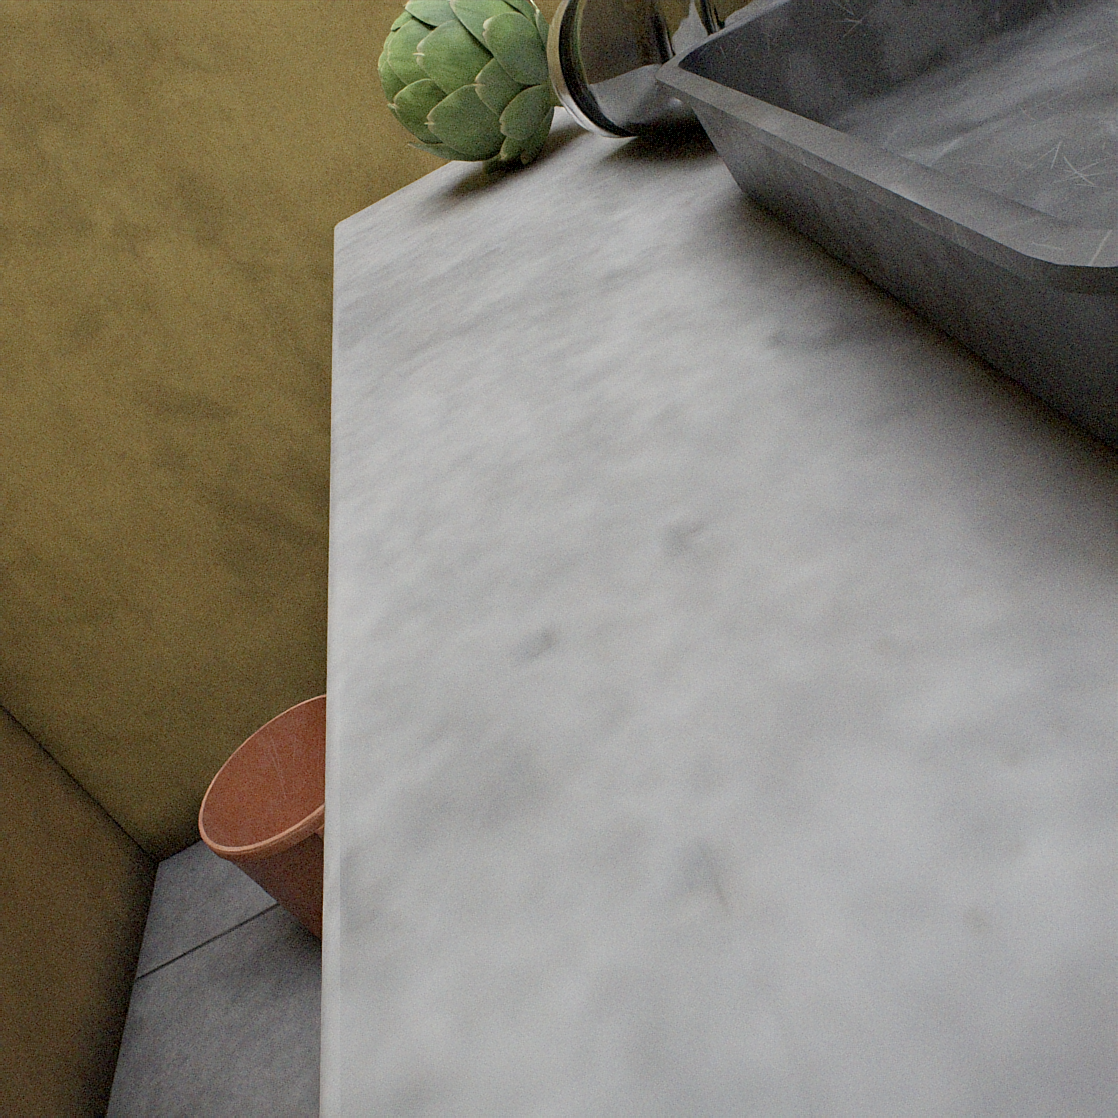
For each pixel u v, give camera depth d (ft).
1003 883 0.418
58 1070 4.419
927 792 0.468
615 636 0.662
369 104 4.385
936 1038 0.381
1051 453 0.618
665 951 0.461
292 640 5.423
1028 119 1.015
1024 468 0.618
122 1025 4.942
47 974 4.631
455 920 0.530
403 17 1.864
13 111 4.114
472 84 1.818
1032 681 0.491
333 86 4.325
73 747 5.416
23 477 4.750
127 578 5.074
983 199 0.528
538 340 1.163
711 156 1.453
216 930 5.192
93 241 4.383
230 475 4.960
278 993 4.667
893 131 1.160
